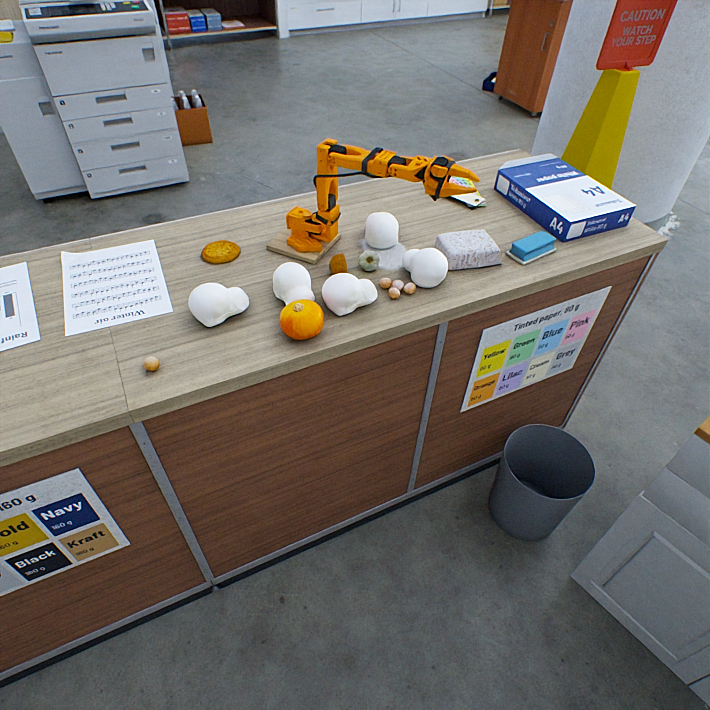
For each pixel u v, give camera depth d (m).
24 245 2.792
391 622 1.490
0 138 3.745
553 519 1.543
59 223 2.956
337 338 1.021
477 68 5.178
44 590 1.131
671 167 2.678
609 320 1.481
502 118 4.250
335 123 4.091
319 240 1.244
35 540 1.001
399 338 1.094
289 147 3.754
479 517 1.728
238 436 1.072
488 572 1.599
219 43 5.582
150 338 1.008
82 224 2.954
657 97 2.419
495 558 1.631
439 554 1.635
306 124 4.063
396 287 1.117
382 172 1.004
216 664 1.404
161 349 0.988
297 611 1.505
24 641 1.234
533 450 1.711
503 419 1.614
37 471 0.888
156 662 1.404
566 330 1.398
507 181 1.413
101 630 1.359
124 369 0.948
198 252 1.219
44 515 0.965
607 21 2.362
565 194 1.342
